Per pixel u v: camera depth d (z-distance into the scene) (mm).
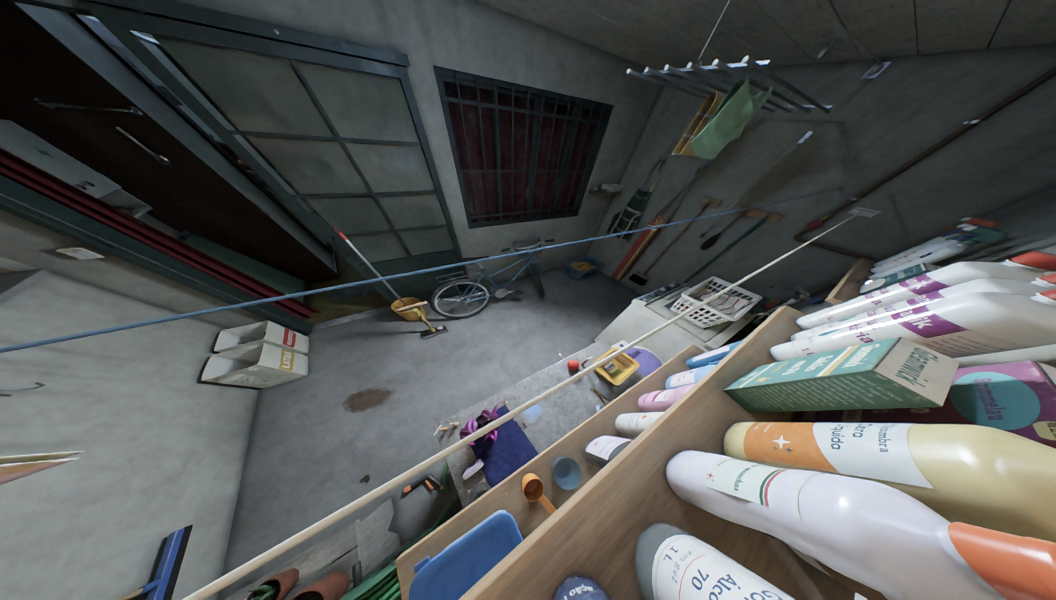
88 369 903
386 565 626
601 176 2114
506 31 1026
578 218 2487
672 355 1393
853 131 1131
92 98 1104
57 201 938
